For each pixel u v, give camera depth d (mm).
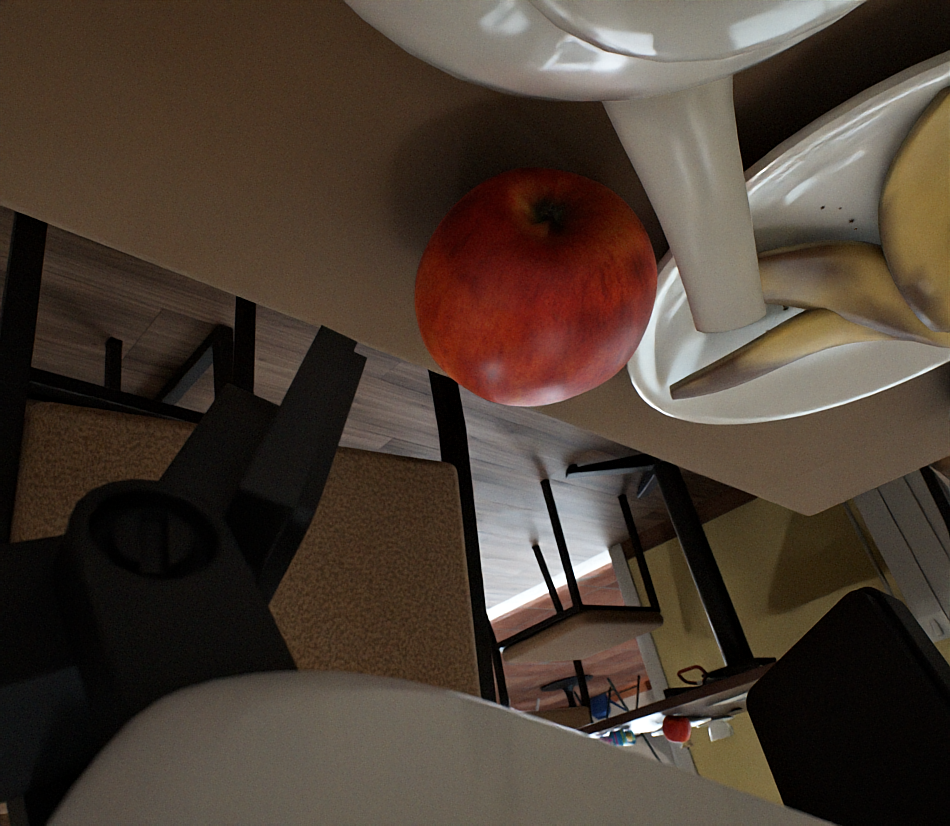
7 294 512
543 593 3408
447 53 103
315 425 74
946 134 215
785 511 2572
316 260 230
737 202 145
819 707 113
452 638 622
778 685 123
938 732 94
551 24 92
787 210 240
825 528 2466
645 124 145
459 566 655
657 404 316
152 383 1471
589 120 206
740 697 1752
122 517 57
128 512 57
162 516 61
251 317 1015
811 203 240
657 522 2884
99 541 56
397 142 199
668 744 6332
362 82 181
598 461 2263
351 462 622
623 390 344
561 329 184
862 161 228
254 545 65
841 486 538
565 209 193
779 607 2515
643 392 304
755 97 212
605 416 362
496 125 201
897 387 408
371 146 198
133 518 57
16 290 517
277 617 533
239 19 162
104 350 1358
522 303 181
